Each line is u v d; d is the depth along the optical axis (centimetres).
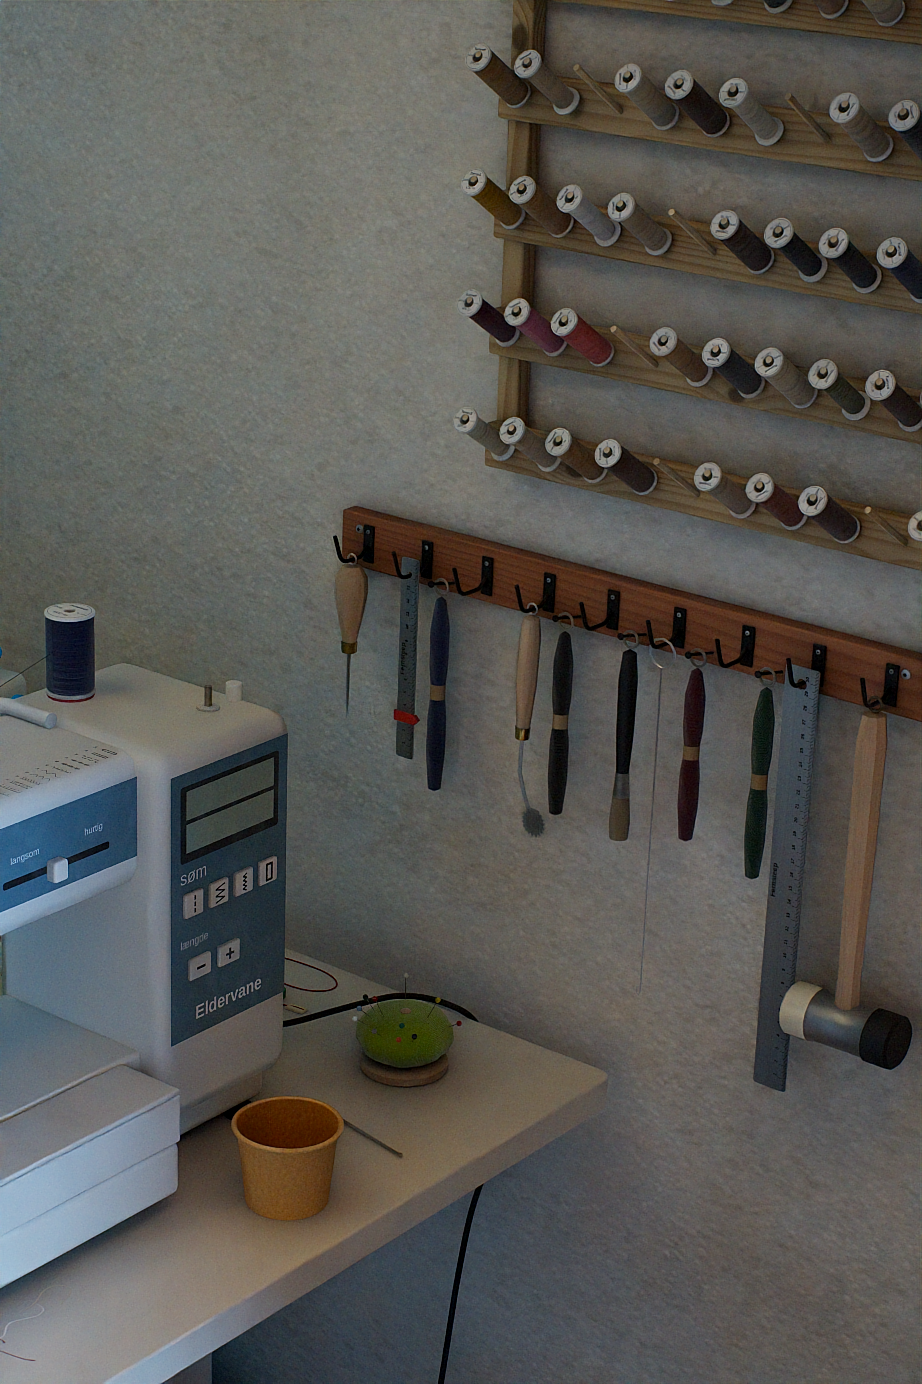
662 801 199.0
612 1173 211.0
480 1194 220.3
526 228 190.3
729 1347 208.1
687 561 192.4
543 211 184.5
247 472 216.3
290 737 220.6
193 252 214.0
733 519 185.7
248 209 209.4
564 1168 214.0
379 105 199.1
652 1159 208.2
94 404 225.0
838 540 179.6
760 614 188.7
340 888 221.4
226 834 183.3
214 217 211.7
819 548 185.4
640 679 197.5
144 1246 178.7
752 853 190.1
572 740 202.8
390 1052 198.6
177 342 217.4
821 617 186.7
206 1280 175.2
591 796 203.0
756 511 184.4
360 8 198.0
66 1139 173.5
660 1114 206.6
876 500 181.7
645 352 184.8
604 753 201.2
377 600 211.2
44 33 218.0
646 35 183.7
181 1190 185.4
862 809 183.0
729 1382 209.0
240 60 206.1
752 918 196.7
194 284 214.8
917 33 168.4
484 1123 195.4
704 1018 201.7
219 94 208.3
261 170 207.6
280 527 215.6
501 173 193.9
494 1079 201.5
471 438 201.5
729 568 190.3
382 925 219.6
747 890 196.3
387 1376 232.5
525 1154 195.8
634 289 189.4
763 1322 205.4
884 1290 197.7
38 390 228.6
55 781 173.8
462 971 215.4
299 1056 203.8
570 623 198.1
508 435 188.8
